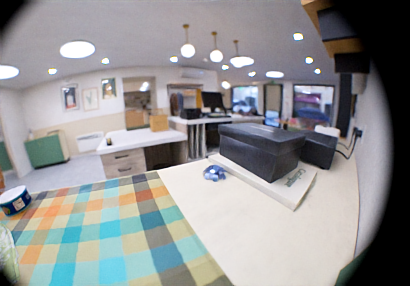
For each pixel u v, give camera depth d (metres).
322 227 0.115
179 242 0.155
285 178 0.241
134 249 0.141
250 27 1.215
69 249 0.119
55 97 2.372
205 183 0.295
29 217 0.149
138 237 0.162
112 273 0.103
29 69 1.251
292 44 1.321
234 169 0.310
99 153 1.132
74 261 0.105
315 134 0.366
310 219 0.139
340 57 0.251
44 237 0.123
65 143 2.745
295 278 0.072
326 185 0.201
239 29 1.327
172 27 1.393
